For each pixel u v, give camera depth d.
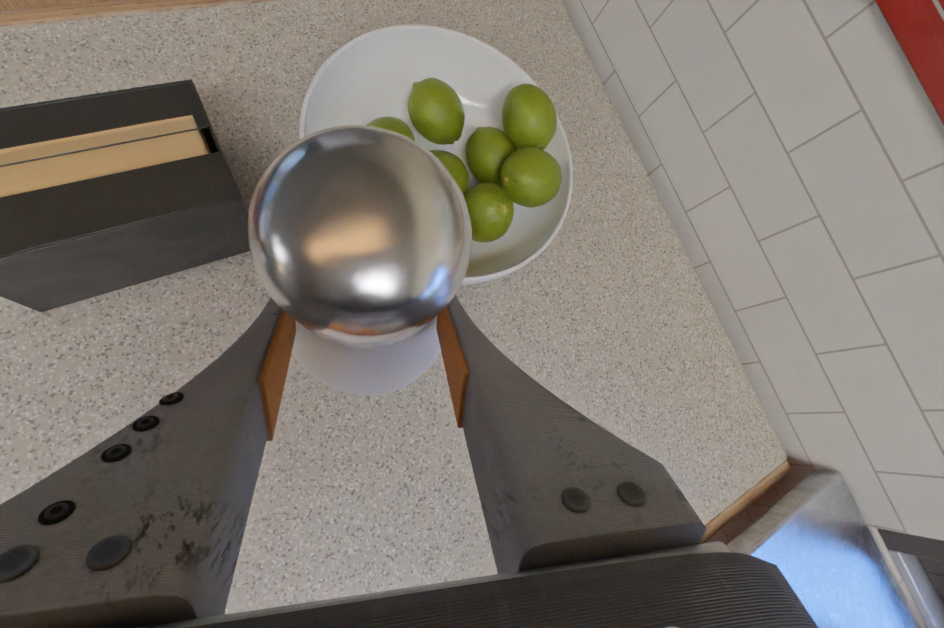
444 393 0.487
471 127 0.554
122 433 0.073
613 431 0.543
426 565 0.445
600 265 0.589
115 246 0.345
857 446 0.551
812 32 0.442
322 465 0.435
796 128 0.484
